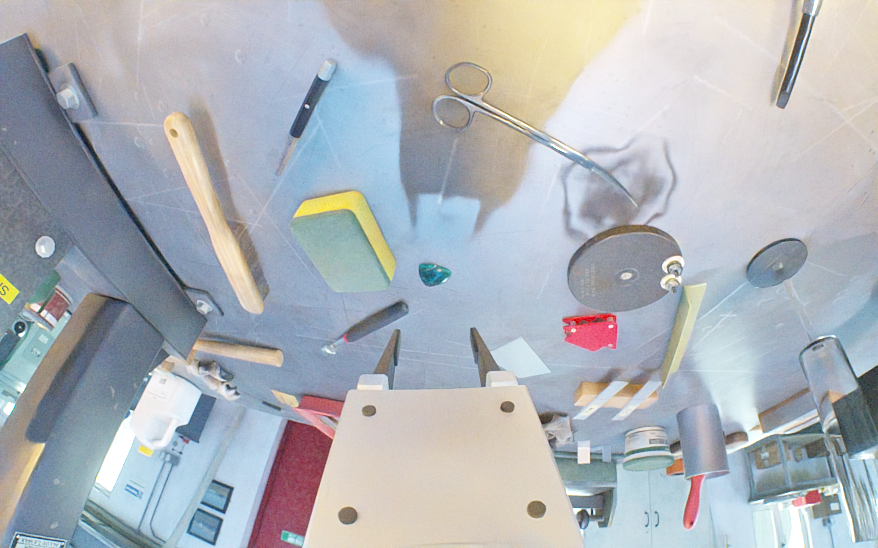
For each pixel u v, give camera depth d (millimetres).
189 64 205
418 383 569
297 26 184
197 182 248
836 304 276
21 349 2092
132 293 359
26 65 172
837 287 257
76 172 257
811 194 197
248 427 3280
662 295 306
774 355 370
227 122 245
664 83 176
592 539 2098
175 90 223
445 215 292
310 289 408
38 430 227
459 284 357
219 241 306
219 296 465
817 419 433
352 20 180
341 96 221
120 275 338
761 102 163
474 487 103
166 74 211
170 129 209
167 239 380
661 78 174
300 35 189
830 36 116
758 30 133
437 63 197
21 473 194
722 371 418
